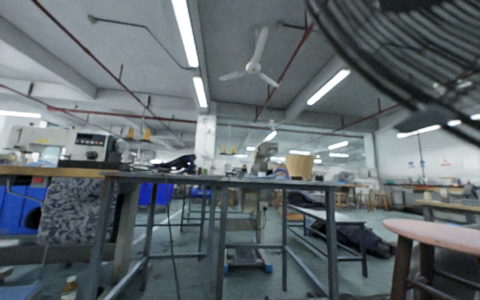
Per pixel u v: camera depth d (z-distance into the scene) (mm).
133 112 6238
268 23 2476
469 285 448
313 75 3618
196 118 6557
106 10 2394
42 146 852
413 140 4629
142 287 903
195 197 4143
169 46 3000
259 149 1479
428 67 154
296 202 1851
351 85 3915
